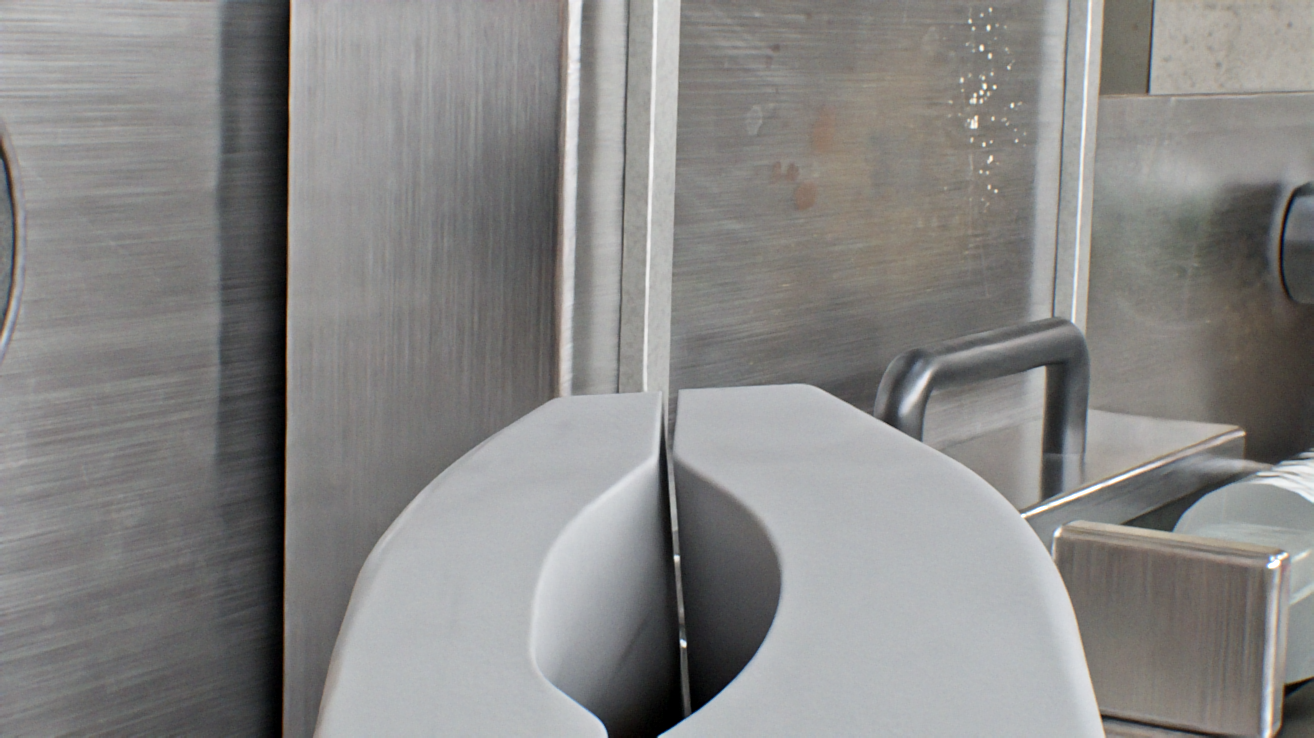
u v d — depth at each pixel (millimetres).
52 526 584
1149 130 1248
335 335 621
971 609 205
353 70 610
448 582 215
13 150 452
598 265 593
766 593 224
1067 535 521
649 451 244
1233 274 1385
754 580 228
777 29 659
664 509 254
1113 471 733
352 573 625
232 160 626
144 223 601
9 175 453
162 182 605
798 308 684
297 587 635
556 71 578
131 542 608
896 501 225
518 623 208
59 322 580
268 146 638
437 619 209
